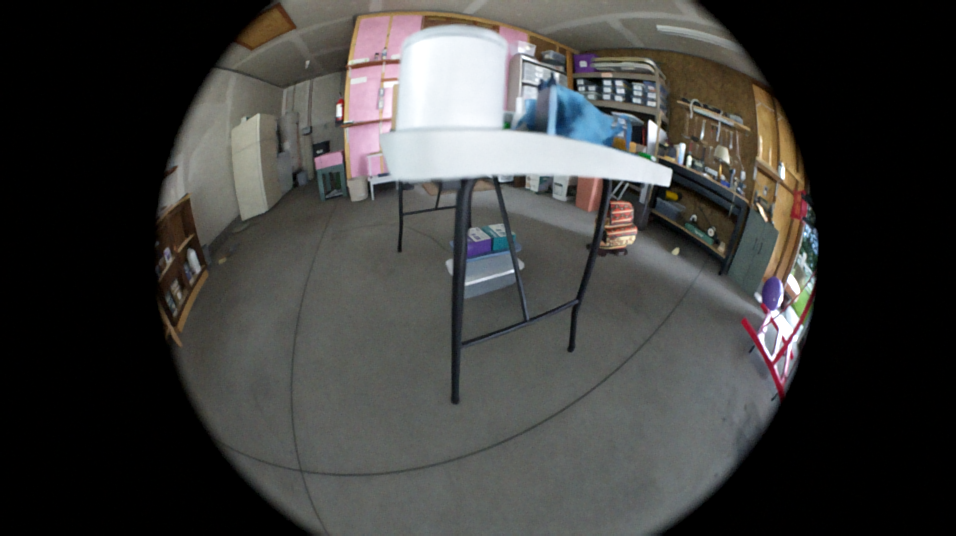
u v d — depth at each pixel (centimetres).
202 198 75.6
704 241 146.5
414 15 145.0
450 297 107.3
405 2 112.0
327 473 27.1
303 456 28.1
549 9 132.6
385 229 166.6
